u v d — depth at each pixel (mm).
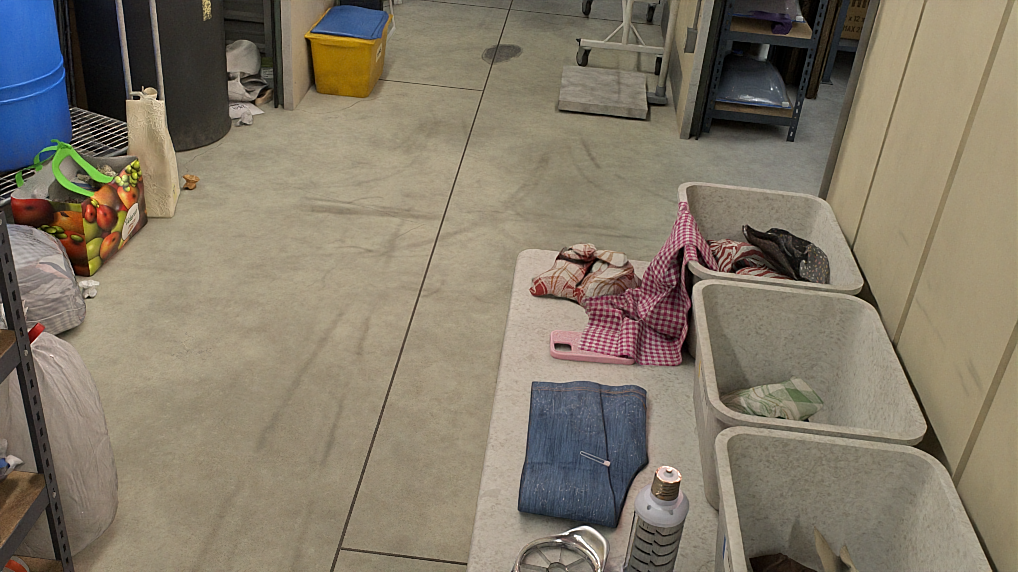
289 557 2276
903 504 1303
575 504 1389
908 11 1712
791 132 4884
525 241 3684
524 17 6237
